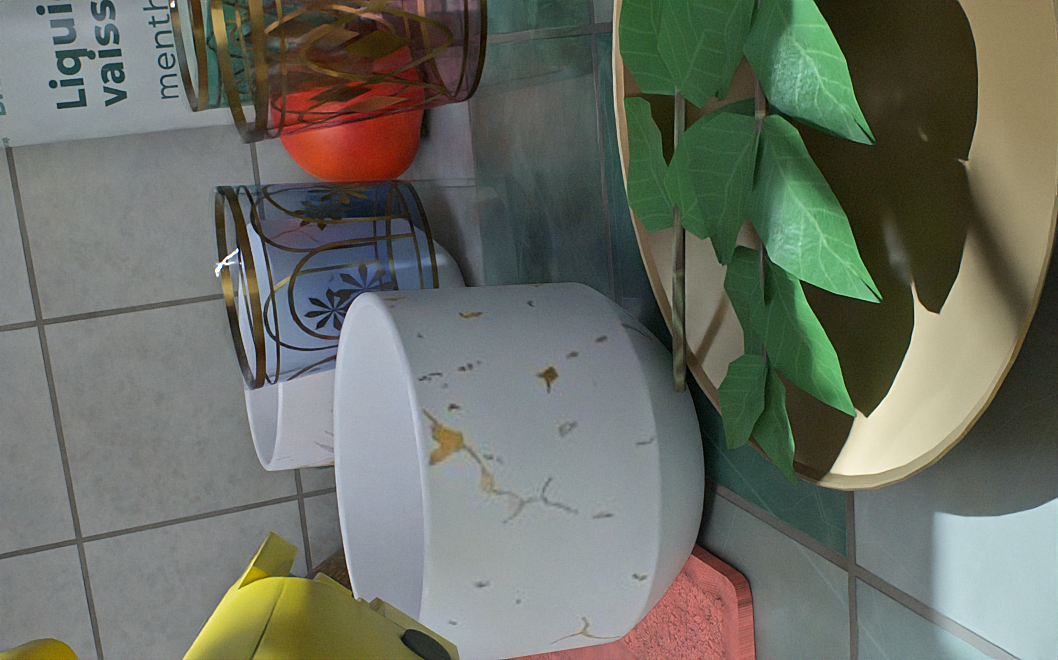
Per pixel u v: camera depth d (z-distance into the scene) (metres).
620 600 0.267
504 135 0.372
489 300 0.273
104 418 0.563
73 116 0.452
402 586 0.311
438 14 0.269
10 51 0.429
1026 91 0.160
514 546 0.250
